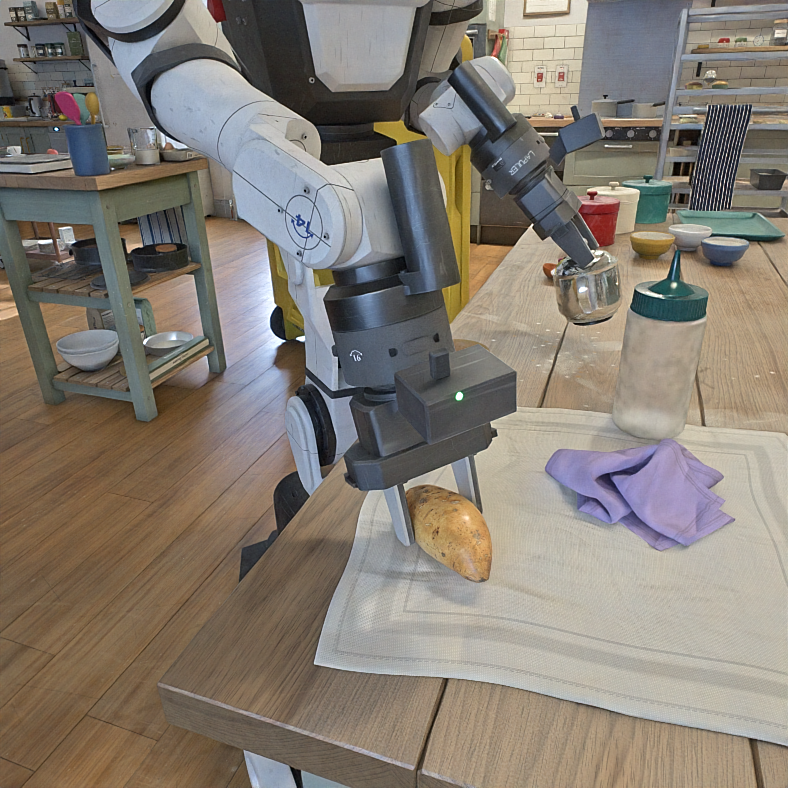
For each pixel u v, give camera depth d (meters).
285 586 0.494
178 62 0.495
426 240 0.416
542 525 0.554
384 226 0.430
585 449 0.666
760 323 0.997
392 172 0.409
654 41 4.533
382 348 0.444
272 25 0.729
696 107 2.732
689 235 1.388
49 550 1.775
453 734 0.379
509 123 0.782
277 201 0.429
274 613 0.469
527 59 4.847
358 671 0.421
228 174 6.075
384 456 0.473
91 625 1.523
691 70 4.530
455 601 0.475
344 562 0.517
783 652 0.427
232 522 1.873
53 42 6.159
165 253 2.505
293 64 0.750
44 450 2.270
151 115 0.519
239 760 1.211
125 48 0.515
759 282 1.195
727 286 1.176
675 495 0.564
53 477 2.110
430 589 0.487
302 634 0.450
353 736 0.379
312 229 0.417
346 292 0.442
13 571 1.700
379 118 0.852
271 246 2.902
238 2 0.763
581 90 4.816
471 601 0.475
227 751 1.227
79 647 1.464
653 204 1.672
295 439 1.059
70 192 2.123
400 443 0.475
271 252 2.922
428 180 0.408
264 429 2.377
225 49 0.559
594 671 0.416
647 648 0.432
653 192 1.658
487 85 0.782
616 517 0.546
